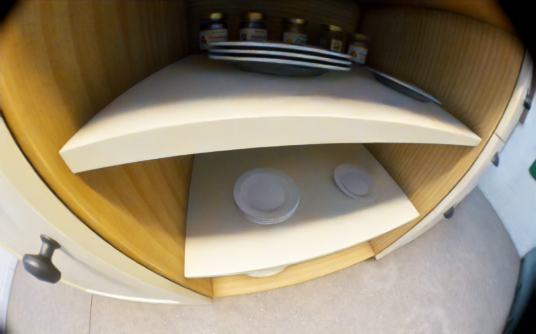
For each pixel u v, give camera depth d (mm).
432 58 206
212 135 74
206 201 358
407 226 373
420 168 326
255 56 123
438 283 434
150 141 69
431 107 178
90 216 80
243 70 156
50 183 53
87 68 68
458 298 330
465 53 116
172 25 234
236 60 122
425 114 124
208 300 386
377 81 225
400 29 254
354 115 81
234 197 332
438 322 297
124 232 118
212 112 74
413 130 94
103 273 115
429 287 437
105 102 98
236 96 91
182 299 275
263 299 505
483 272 346
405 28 238
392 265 559
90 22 53
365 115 84
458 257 492
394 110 105
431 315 337
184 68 189
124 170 131
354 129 86
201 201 358
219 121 70
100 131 66
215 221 325
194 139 74
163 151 74
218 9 337
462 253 500
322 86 123
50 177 51
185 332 394
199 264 260
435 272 480
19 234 59
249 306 485
